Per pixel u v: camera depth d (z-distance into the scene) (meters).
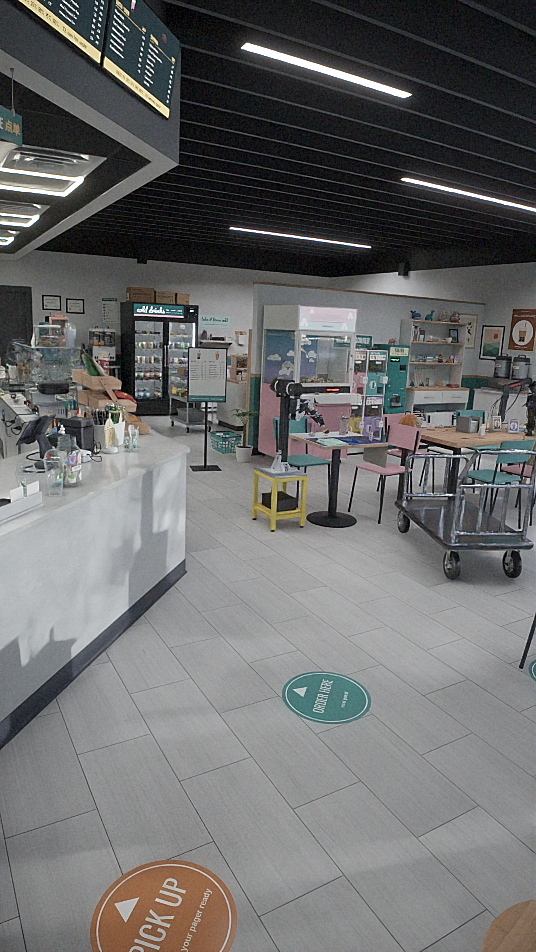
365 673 2.939
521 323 8.807
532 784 2.220
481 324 9.423
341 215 8.168
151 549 3.498
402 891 1.761
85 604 2.835
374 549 4.647
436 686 2.849
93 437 3.618
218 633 3.265
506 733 2.517
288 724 2.529
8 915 1.620
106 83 2.718
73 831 1.924
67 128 2.962
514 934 0.981
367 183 6.365
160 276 11.033
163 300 10.683
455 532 4.008
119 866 1.806
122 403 4.140
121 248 10.568
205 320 11.667
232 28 3.322
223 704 2.646
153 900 1.697
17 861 1.796
